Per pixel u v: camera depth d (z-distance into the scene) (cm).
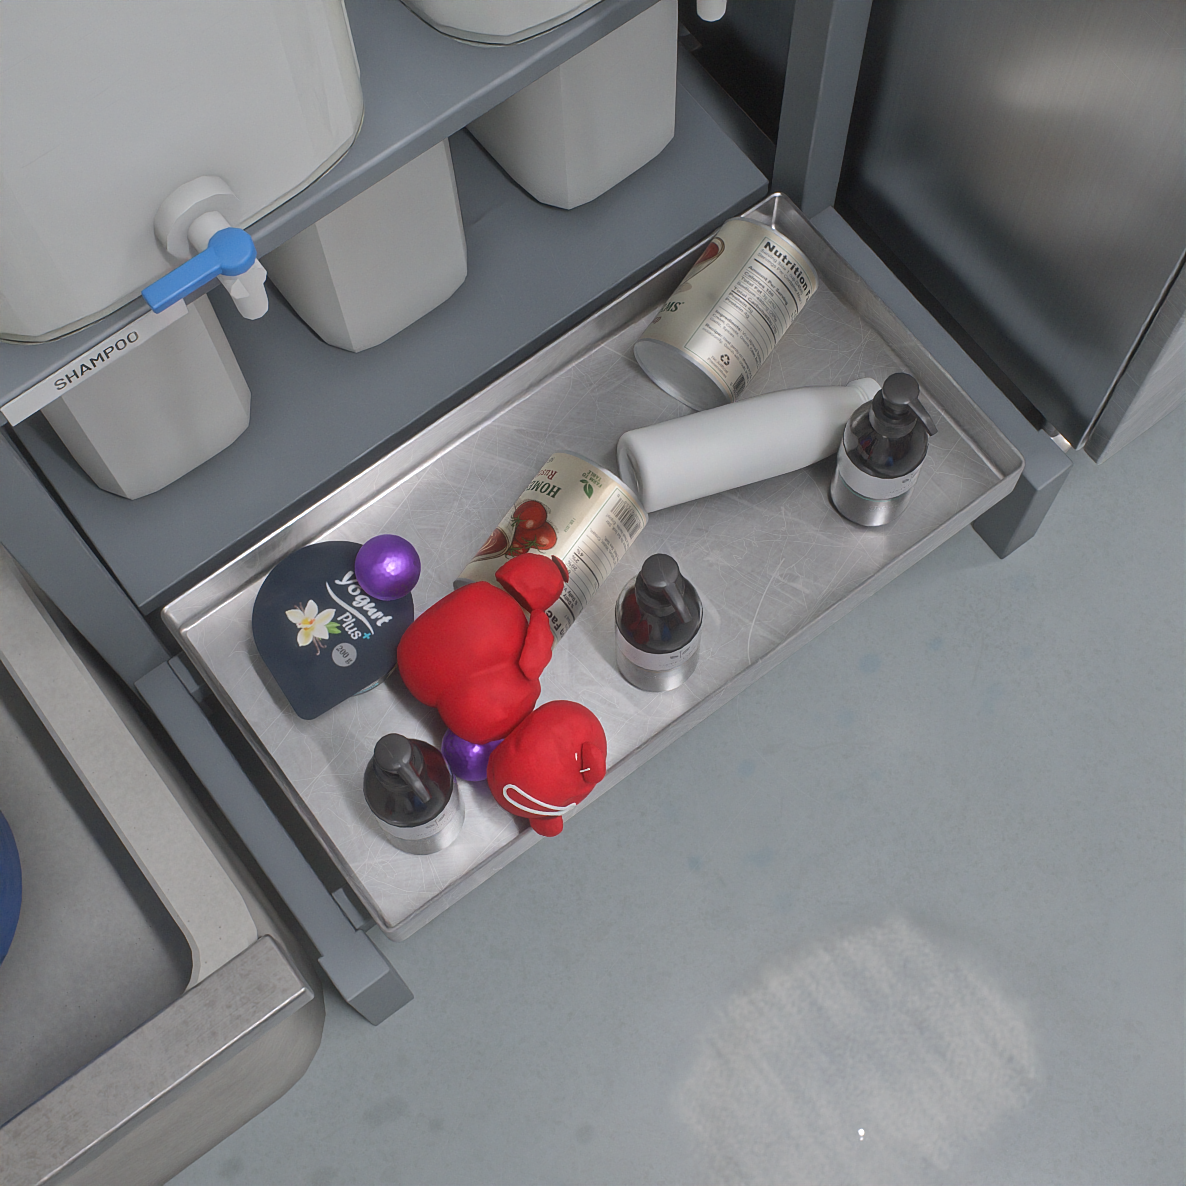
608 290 134.0
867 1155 128.9
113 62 76.4
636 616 115.4
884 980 132.8
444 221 124.3
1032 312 126.0
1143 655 140.4
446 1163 129.3
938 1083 130.4
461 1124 130.2
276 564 129.0
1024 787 137.2
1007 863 135.4
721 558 128.4
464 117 95.7
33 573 106.1
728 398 126.8
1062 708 139.2
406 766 107.1
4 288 85.1
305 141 89.8
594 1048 131.7
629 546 125.2
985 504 127.2
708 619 127.0
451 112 94.7
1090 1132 129.0
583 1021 132.4
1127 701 139.2
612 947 134.1
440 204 122.2
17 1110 124.4
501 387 129.7
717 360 125.3
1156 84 99.0
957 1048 131.1
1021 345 130.2
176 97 80.7
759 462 124.6
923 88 120.2
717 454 123.1
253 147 87.2
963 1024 131.7
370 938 124.3
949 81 116.9
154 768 114.3
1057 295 121.7
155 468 125.8
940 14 113.0
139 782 113.2
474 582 120.4
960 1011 132.0
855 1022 131.9
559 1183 128.7
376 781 112.2
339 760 124.3
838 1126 129.5
